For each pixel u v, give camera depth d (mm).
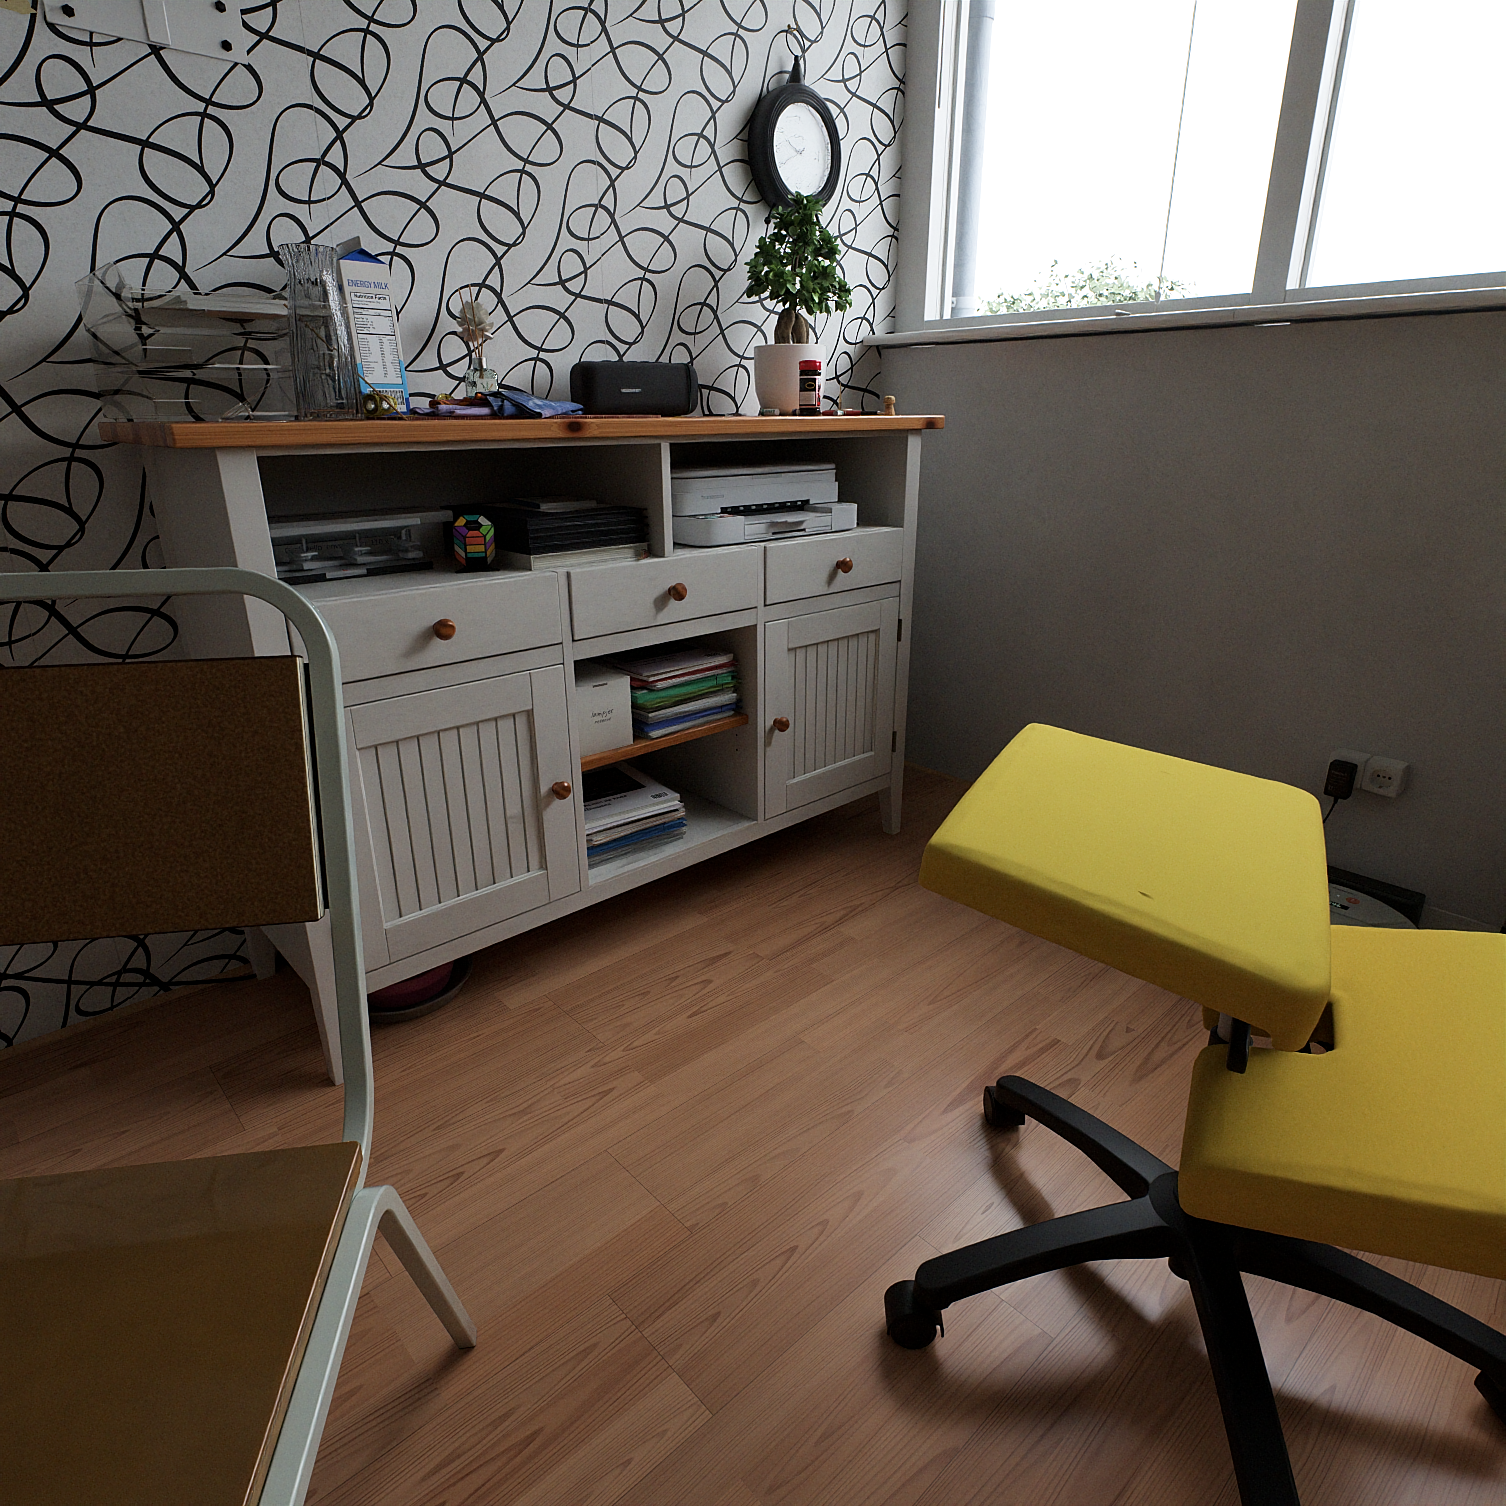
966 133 2339
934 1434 943
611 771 1952
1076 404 2116
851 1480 903
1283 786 1051
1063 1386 989
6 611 1377
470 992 1666
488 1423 955
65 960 1541
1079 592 2217
